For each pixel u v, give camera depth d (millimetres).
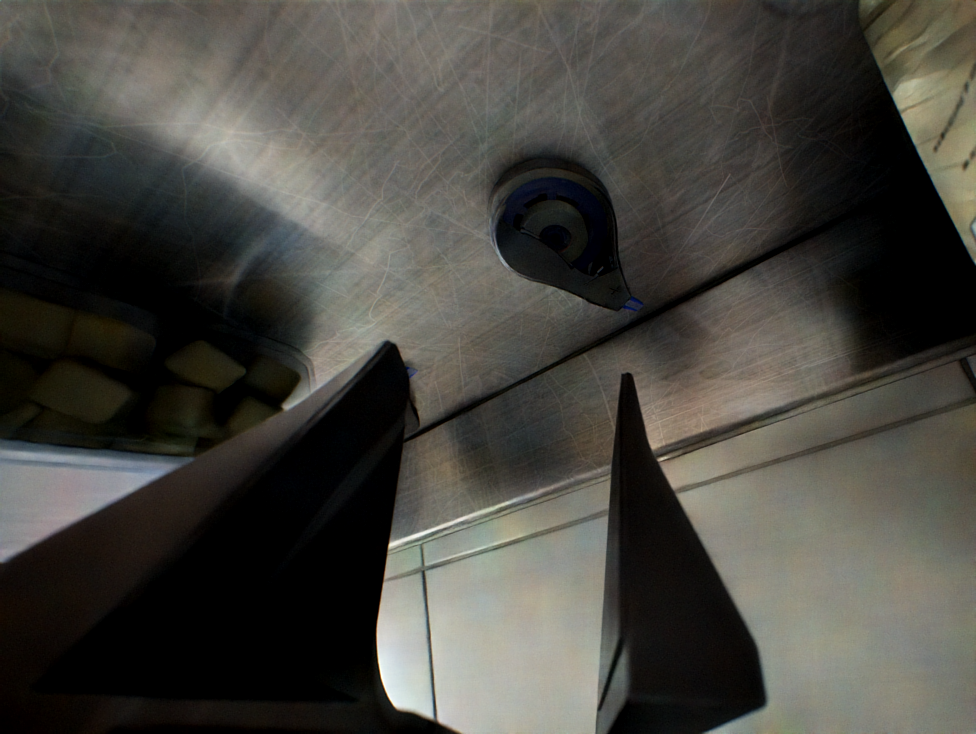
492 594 289
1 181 112
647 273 206
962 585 172
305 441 72
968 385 180
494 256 174
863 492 193
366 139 122
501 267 181
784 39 122
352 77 108
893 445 190
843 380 190
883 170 177
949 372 184
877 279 189
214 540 58
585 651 249
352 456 85
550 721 254
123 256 139
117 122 106
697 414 221
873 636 184
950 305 175
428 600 318
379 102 114
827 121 150
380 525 99
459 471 299
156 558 53
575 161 143
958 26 85
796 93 138
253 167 122
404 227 152
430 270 174
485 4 100
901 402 191
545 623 265
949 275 176
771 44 122
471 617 295
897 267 186
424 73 110
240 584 63
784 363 203
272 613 70
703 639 56
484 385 277
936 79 95
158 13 90
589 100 125
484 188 145
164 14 90
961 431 179
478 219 156
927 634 175
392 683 323
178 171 119
